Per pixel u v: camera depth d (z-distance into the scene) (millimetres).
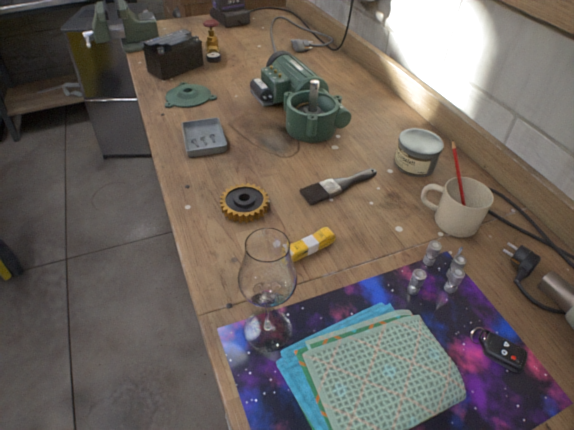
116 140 2191
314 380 496
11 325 1514
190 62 1160
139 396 1349
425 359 513
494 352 548
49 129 2501
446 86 997
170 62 1109
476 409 505
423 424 492
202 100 1040
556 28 686
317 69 1206
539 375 538
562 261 692
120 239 1858
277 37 1383
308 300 622
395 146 928
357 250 699
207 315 599
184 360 1451
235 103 1045
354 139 942
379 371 502
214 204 771
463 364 551
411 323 555
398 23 1106
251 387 522
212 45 1220
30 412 1284
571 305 574
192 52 1147
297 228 732
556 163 761
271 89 994
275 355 556
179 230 720
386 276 659
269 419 494
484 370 544
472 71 904
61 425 1262
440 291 640
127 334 1515
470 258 693
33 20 2366
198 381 1397
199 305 611
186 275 651
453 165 884
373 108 1050
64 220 1933
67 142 2402
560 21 652
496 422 493
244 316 600
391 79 1111
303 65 1027
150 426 1279
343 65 1234
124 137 2180
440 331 588
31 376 1374
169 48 1095
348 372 500
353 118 1010
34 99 2384
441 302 625
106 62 1876
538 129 785
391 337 536
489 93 876
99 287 1663
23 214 1953
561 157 747
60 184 2122
